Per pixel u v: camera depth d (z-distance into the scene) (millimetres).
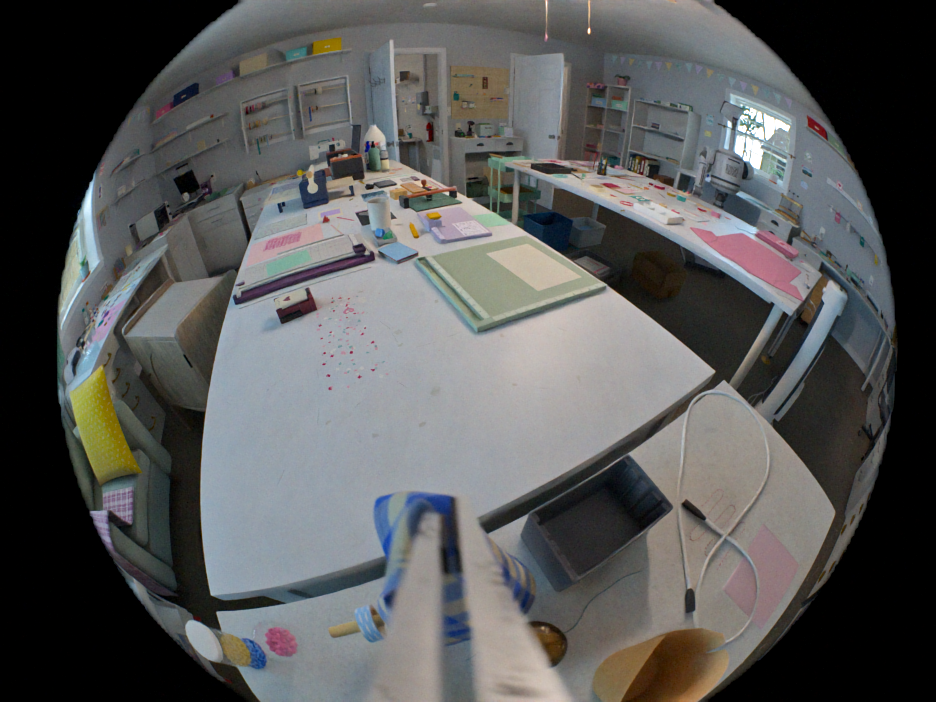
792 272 1220
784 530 280
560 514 355
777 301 993
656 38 1995
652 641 165
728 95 2231
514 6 1907
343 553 315
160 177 2104
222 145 2387
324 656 215
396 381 521
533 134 3586
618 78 3316
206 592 776
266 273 793
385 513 167
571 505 358
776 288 1054
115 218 1319
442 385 515
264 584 267
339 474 393
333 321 642
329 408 476
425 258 822
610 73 3605
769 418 1213
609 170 2441
